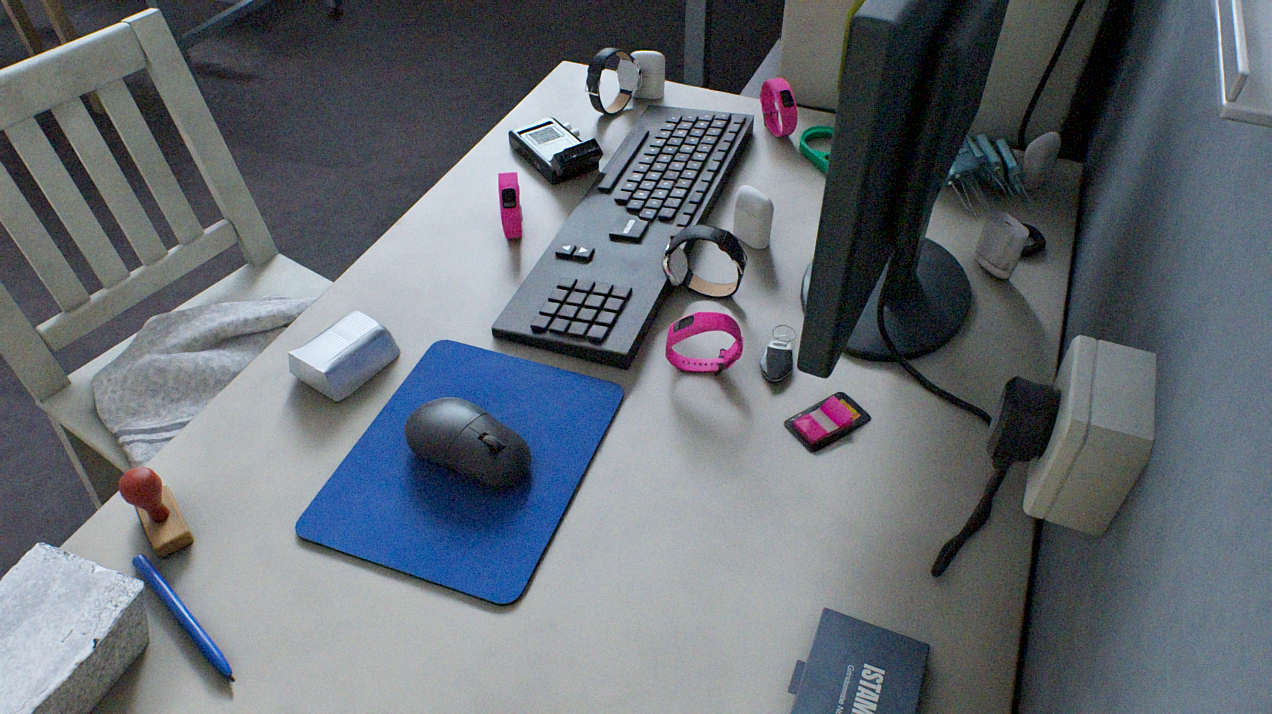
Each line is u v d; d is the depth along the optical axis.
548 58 2.847
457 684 0.599
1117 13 1.202
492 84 2.728
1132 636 0.404
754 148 1.071
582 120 1.120
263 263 1.414
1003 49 1.045
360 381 0.793
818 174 1.030
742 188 0.913
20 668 0.545
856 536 0.680
